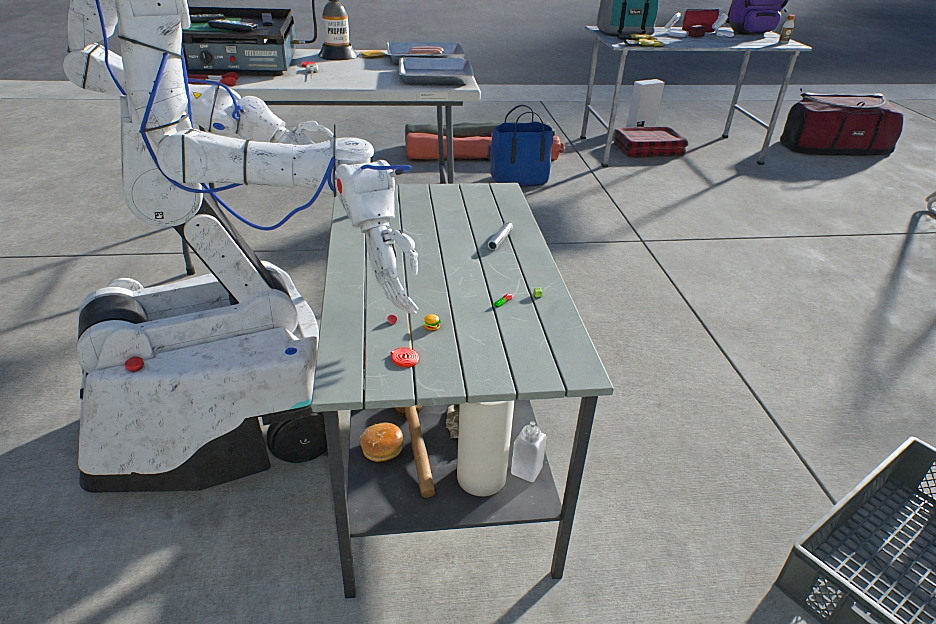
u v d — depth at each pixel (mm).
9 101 4305
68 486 1717
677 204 3352
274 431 1707
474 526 1410
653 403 2070
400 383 1162
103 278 2563
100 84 1530
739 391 2135
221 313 1626
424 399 1132
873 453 1925
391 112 4443
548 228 3071
